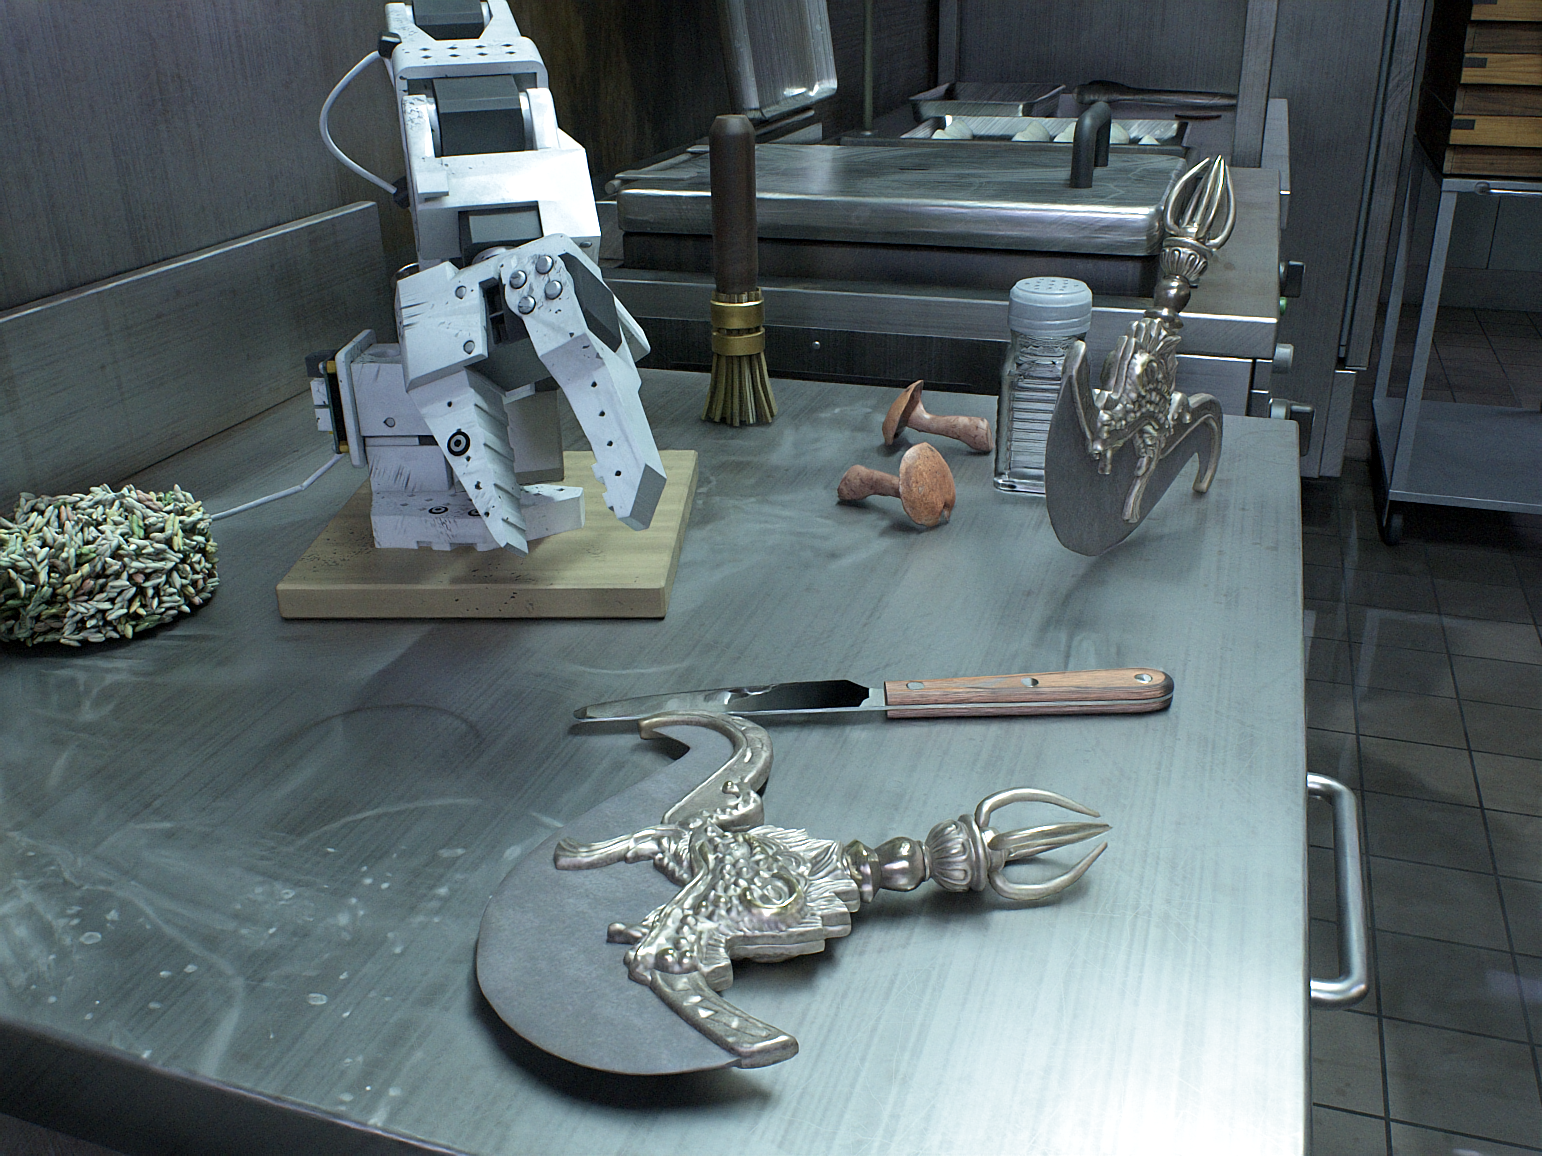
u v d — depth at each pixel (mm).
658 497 433
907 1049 339
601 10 1202
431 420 447
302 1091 330
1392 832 1745
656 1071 319
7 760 469
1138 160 1044
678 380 858
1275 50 2251
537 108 476
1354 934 507
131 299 709
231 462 741
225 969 370
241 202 804
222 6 768
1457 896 1625
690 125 1427
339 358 575
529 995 345
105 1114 354
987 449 722
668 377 865
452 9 575
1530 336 3847
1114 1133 313
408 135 464
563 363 428
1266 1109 318
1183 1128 313
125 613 537
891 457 723
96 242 705
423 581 557
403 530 585
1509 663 2137
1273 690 494
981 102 1914
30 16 647
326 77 863
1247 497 662
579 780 451
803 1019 349
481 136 473
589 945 362
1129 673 487
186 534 566
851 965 367
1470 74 2145
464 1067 336
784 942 358
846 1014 350
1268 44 1392
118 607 537
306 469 728
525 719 488
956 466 709
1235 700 488
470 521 578
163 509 567
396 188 576
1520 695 2047
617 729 480
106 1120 356
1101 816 426
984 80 2422
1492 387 3424
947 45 2356
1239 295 884
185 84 749
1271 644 526
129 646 545
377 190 930
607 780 451
